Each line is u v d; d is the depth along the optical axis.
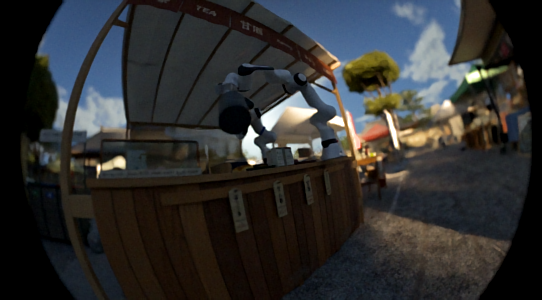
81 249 0.148
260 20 1.196
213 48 1.428
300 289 0.766
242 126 0.645
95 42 0.293
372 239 1.190
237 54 1.580
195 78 1.785
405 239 0.921
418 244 0.745
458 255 0.336
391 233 1.153
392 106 20.428
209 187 0.631
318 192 1.140
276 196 0.835
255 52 1.645
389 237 1.107
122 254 0.285
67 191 0.184
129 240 0.332
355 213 1.534
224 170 0.755
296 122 3.654
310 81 2.252
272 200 0.841
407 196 1.954
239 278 0.570
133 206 0.392
